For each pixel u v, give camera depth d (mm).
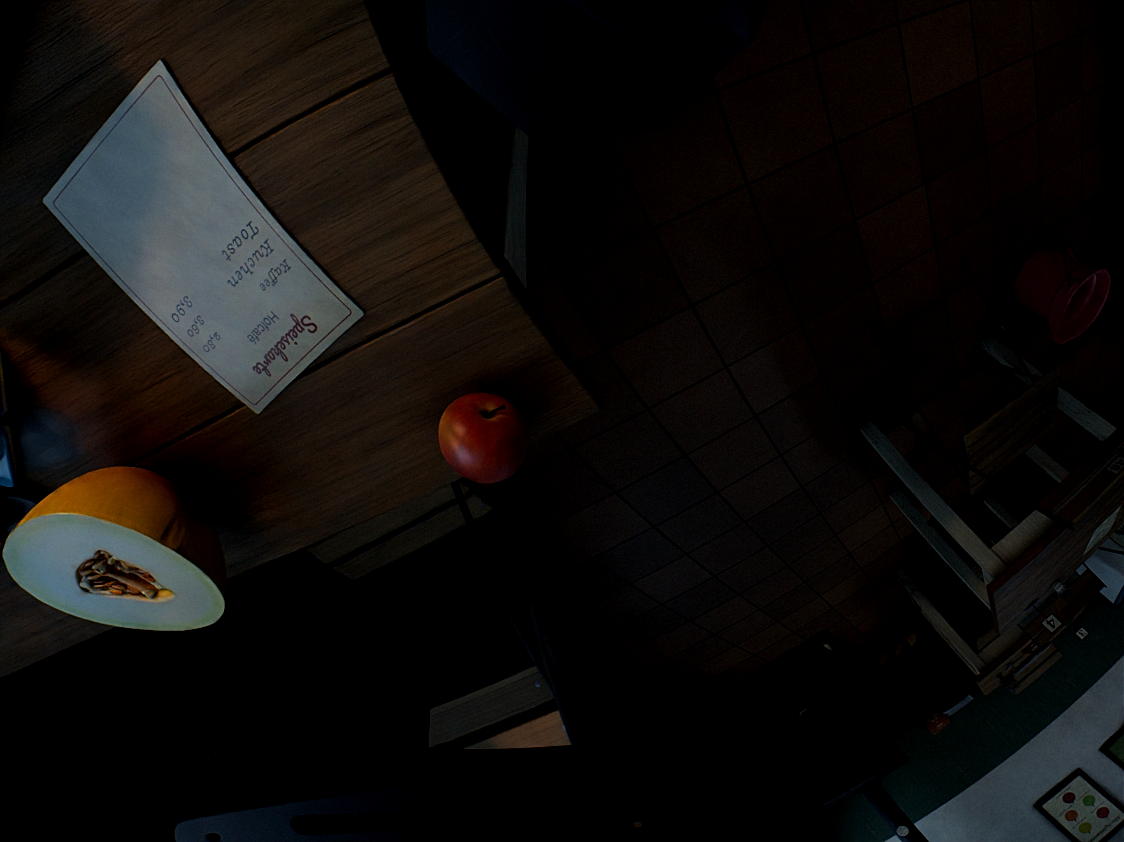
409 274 257
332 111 207
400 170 242
